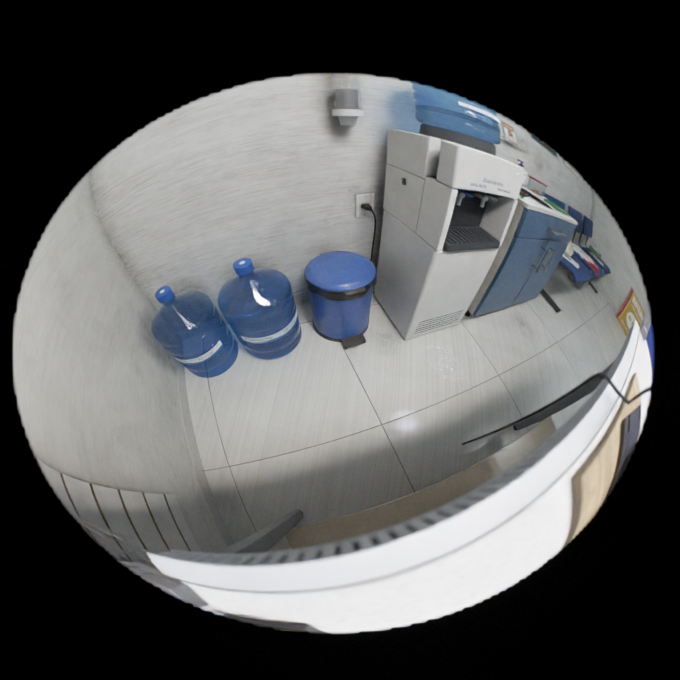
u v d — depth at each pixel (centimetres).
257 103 30.5
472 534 10.3
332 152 60.8
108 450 38.5
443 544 10.2
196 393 104.9
